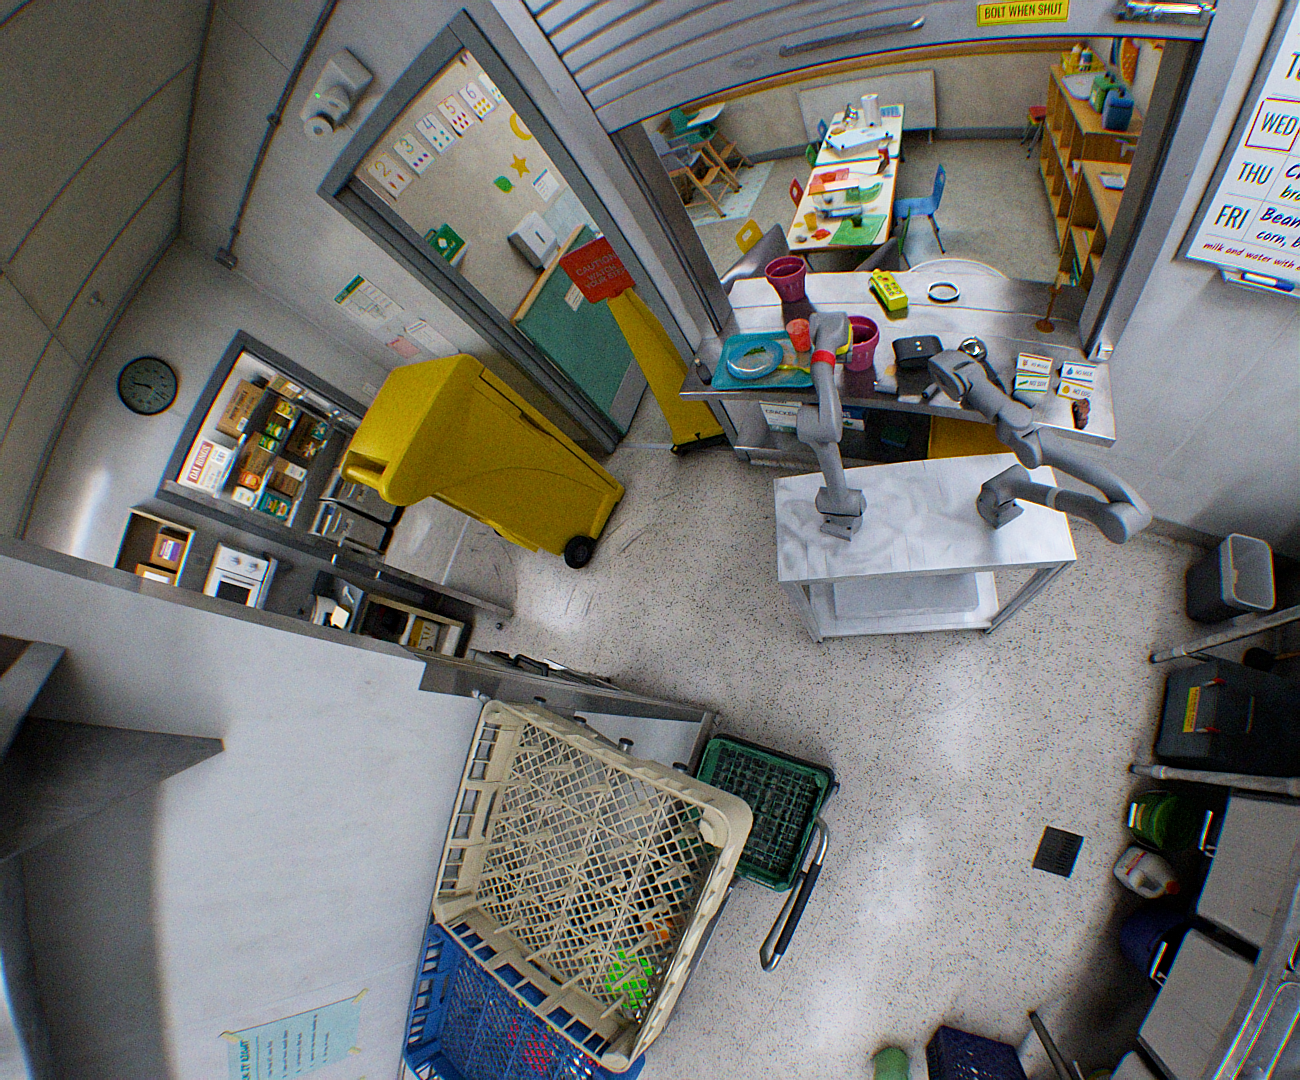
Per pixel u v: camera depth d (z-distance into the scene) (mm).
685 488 2355
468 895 754
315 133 581
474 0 357
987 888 1277
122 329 951
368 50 433
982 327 913
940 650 1597
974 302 935
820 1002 1423
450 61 494
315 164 758
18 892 152
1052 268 1575
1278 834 424
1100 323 662
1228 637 730
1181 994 494
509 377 2057
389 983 683
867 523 1041
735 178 2909
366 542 3629
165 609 319
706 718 1867
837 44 354
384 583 2722
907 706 1611
